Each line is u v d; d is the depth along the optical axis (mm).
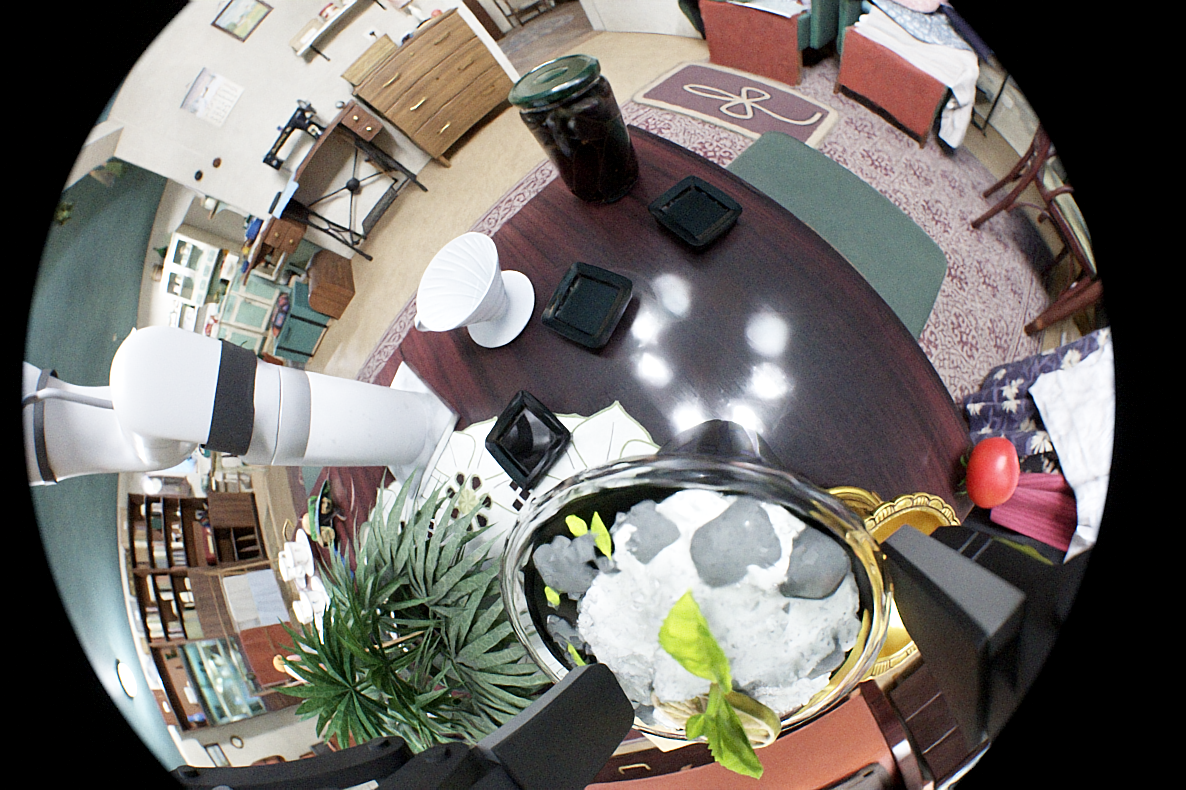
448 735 222
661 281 259
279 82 524
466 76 994
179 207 1030
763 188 379
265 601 1252
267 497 2307
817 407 193
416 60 775
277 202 941
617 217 286
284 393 180
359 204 1565
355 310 1621
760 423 212
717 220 230
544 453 267
